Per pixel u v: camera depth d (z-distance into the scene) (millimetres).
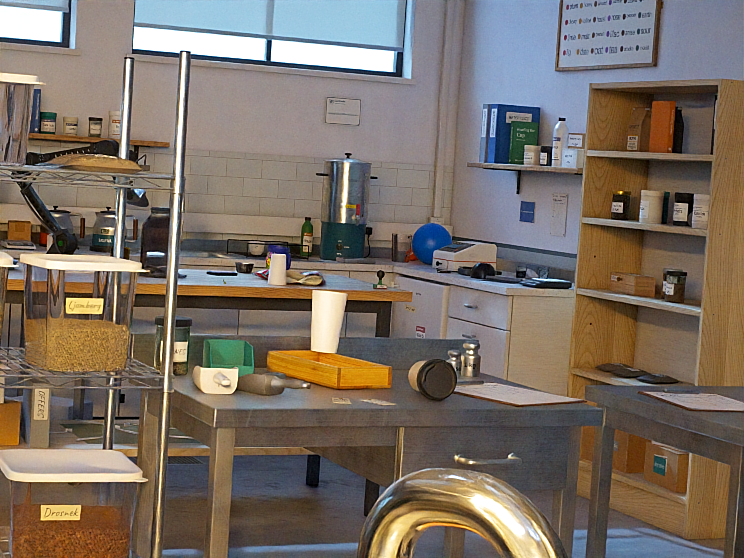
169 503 6800
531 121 8590
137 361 3779
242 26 9043
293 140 9134
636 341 7725
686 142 7413
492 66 9141
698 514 6765
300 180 9160
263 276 6875
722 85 6634
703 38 7352
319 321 4069
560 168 7907
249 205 9055
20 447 6233
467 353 4225
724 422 3984
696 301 7225
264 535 6335
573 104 8344
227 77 8954
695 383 6723
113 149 7025
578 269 7579
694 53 7411
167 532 6280
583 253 7582
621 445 7304
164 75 8815
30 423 6240
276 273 6608
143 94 8778
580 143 7932
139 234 8824
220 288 6378
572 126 8346
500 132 8517
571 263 8311
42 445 6256
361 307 6693
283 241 8984
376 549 1120
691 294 7340
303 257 8739
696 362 7289
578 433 3821
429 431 3647
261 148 9065
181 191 3534
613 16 8012
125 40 8715
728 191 6688
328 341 4071
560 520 3823
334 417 3524
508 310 7651
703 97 7307
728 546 3968
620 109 7595
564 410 3747
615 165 7610
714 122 6767
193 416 3540
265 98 9049
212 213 8975
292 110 9117
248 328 8487
